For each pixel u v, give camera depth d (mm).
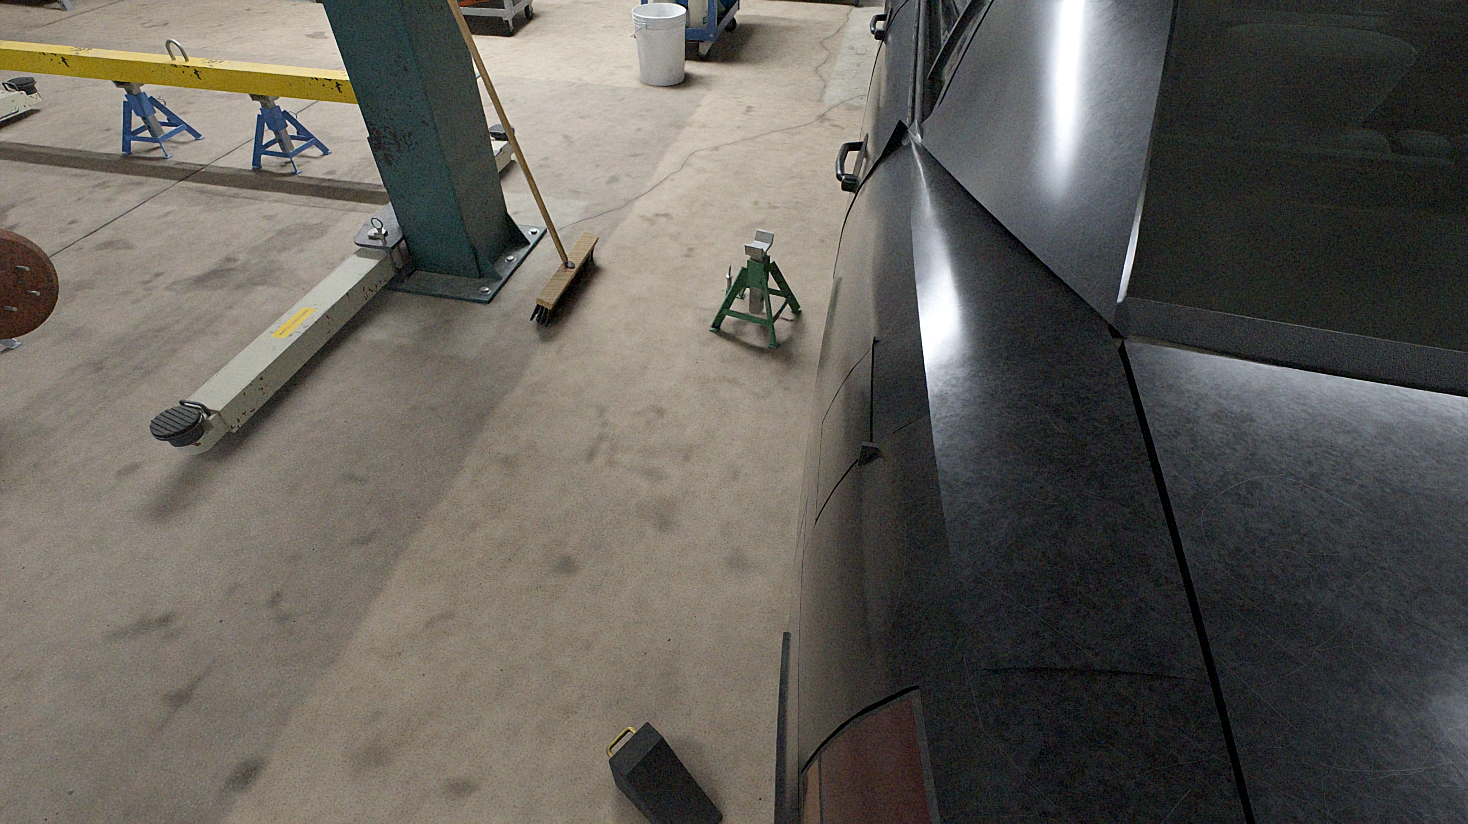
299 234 2876
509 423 2098
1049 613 454
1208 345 643
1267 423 547
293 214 2995
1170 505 495
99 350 2328
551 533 1811
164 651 1570
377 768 1397
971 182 896
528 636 1604
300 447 2021
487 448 2024
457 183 2384
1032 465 541
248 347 2145
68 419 2095
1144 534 480
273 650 1574
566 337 2400
